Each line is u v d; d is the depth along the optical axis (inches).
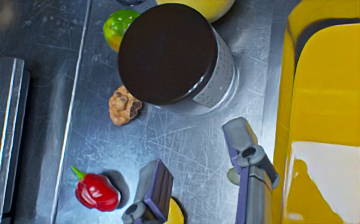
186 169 14.10
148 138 15.00
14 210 17.40
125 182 15.13
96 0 17.28
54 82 17.59
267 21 13.66
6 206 16.68
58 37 17.93
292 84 12.01
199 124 14.16
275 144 10.44
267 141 10.49
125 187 15.09
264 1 13.83
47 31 18.30
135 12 14.49
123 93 14.68
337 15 11.53
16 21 19.36
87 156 16.12
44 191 16.82
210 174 13.67
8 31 19.50
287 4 10.86
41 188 16.92
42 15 18.62
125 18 14.07
